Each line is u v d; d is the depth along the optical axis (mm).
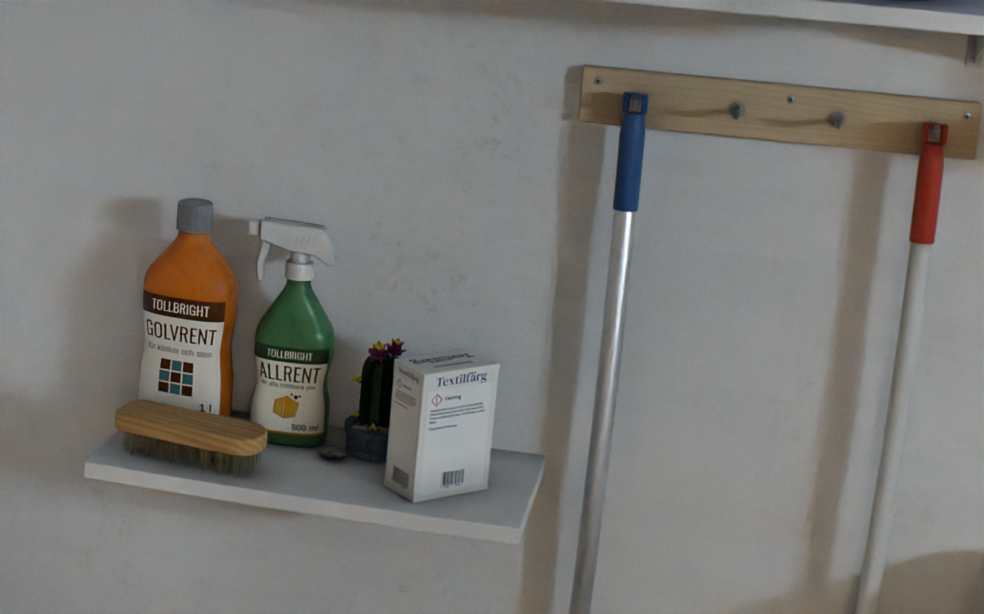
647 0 1715
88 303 2211
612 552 2057
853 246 1941
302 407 2057
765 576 2007
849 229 1941
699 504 2022
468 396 1931
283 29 2102
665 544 2038
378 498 1929
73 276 2213
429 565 2123
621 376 2033
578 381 2048
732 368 1995
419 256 2086
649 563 2046
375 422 2033
